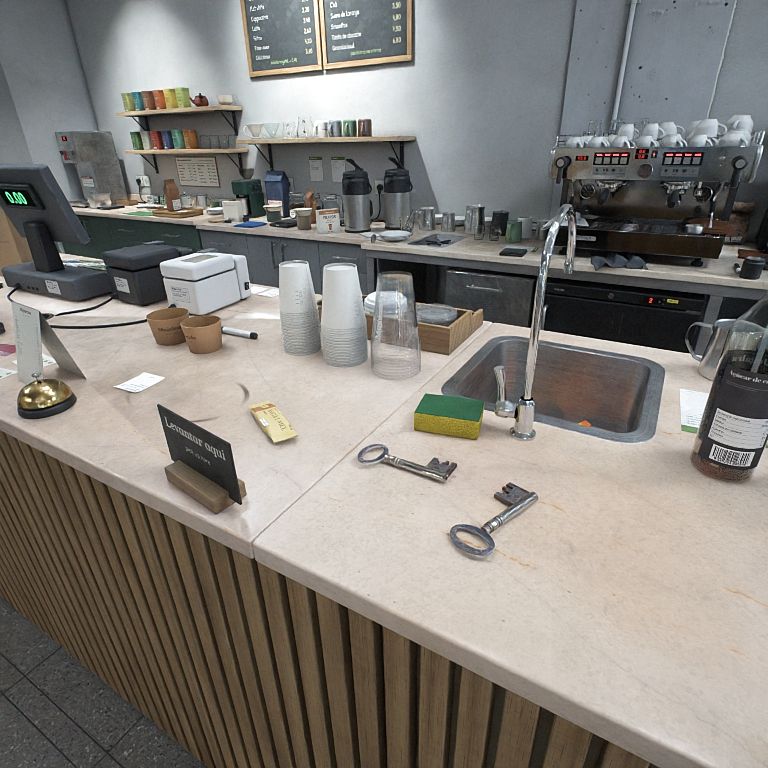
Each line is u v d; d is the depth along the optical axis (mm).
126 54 3666
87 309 1275
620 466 638
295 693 714
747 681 386
